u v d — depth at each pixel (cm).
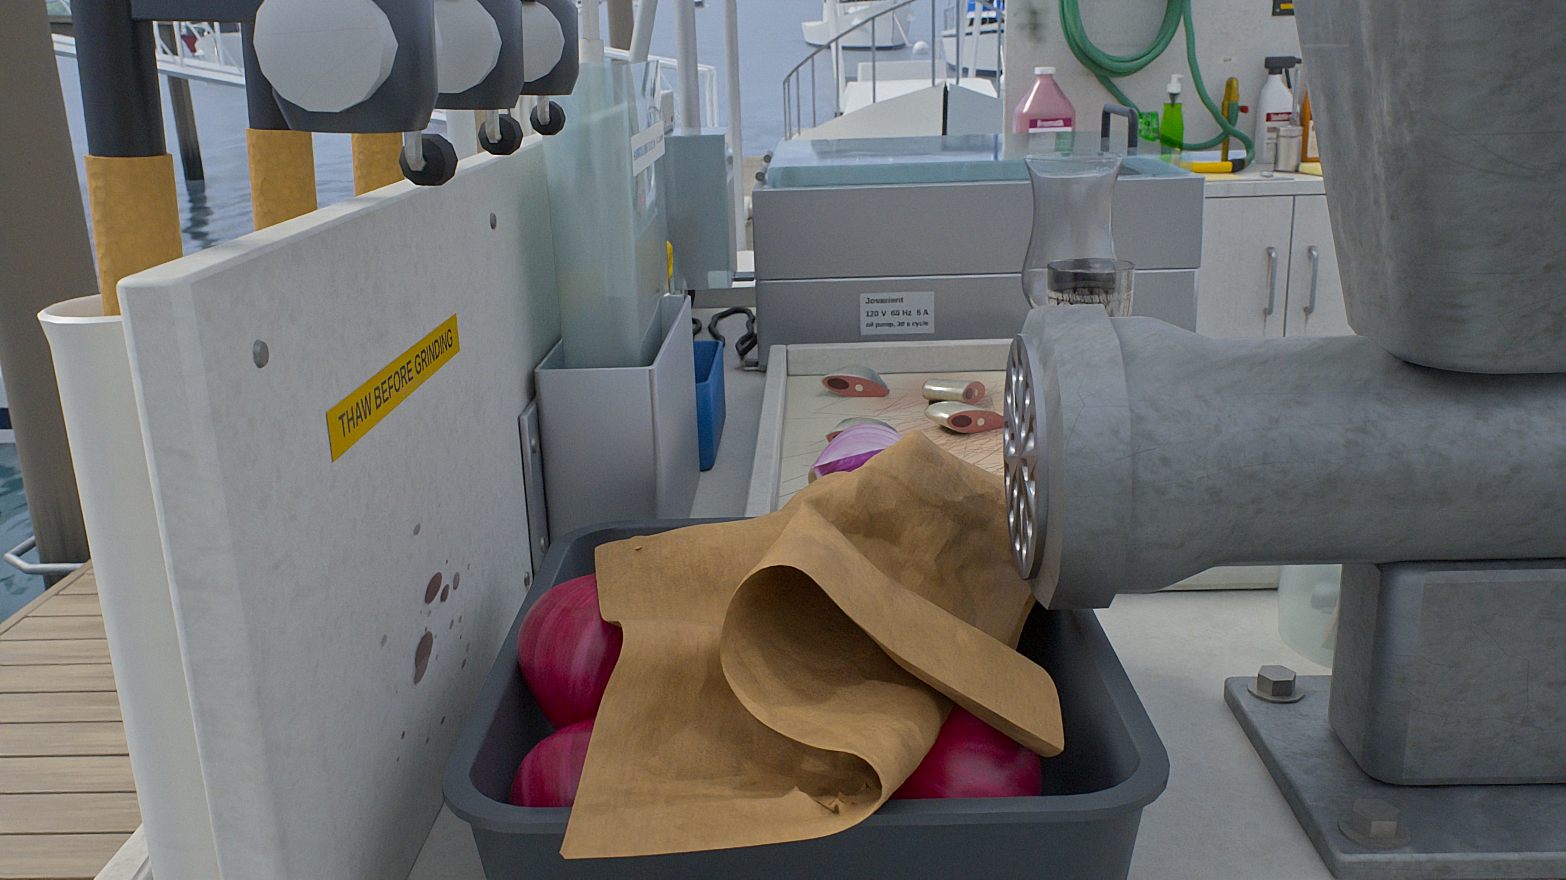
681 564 54.0
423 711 55.5
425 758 55.6
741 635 46.8
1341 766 56.5
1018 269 125.5
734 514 92.4
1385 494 49.3
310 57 37.4
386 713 50.9
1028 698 48.2
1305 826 53.8
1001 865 44.4
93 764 270.1
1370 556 51.6
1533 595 51.9
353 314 48.4
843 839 44.0
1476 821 52.3
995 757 48.4
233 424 38.4
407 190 55.7
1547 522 49.8
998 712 46.5
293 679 42.2
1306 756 57.3
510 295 72.6
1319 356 50.8
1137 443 48.4
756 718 48.4
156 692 44.3
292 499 42.5
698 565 53.8
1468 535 50.2
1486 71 43.1
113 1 39.3
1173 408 48.6
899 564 54.9
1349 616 56.4
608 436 76.2
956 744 48.7
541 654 52.4
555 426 76.1
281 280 42.0
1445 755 54.0
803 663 48.4
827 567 46.8
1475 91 43.5
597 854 41.1
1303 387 49.8
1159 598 76.5
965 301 126.5
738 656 46.2
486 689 52.2
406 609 53.6
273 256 41.5
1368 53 46.6
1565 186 44.7
